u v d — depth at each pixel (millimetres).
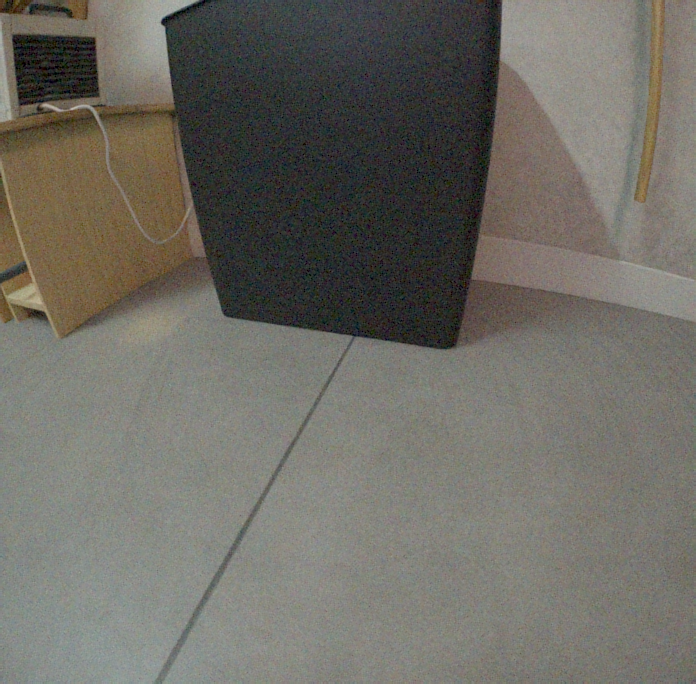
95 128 454
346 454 305
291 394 377
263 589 196
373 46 253
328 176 353
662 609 137
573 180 492
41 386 377
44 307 457
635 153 416
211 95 322
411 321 433
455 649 156
